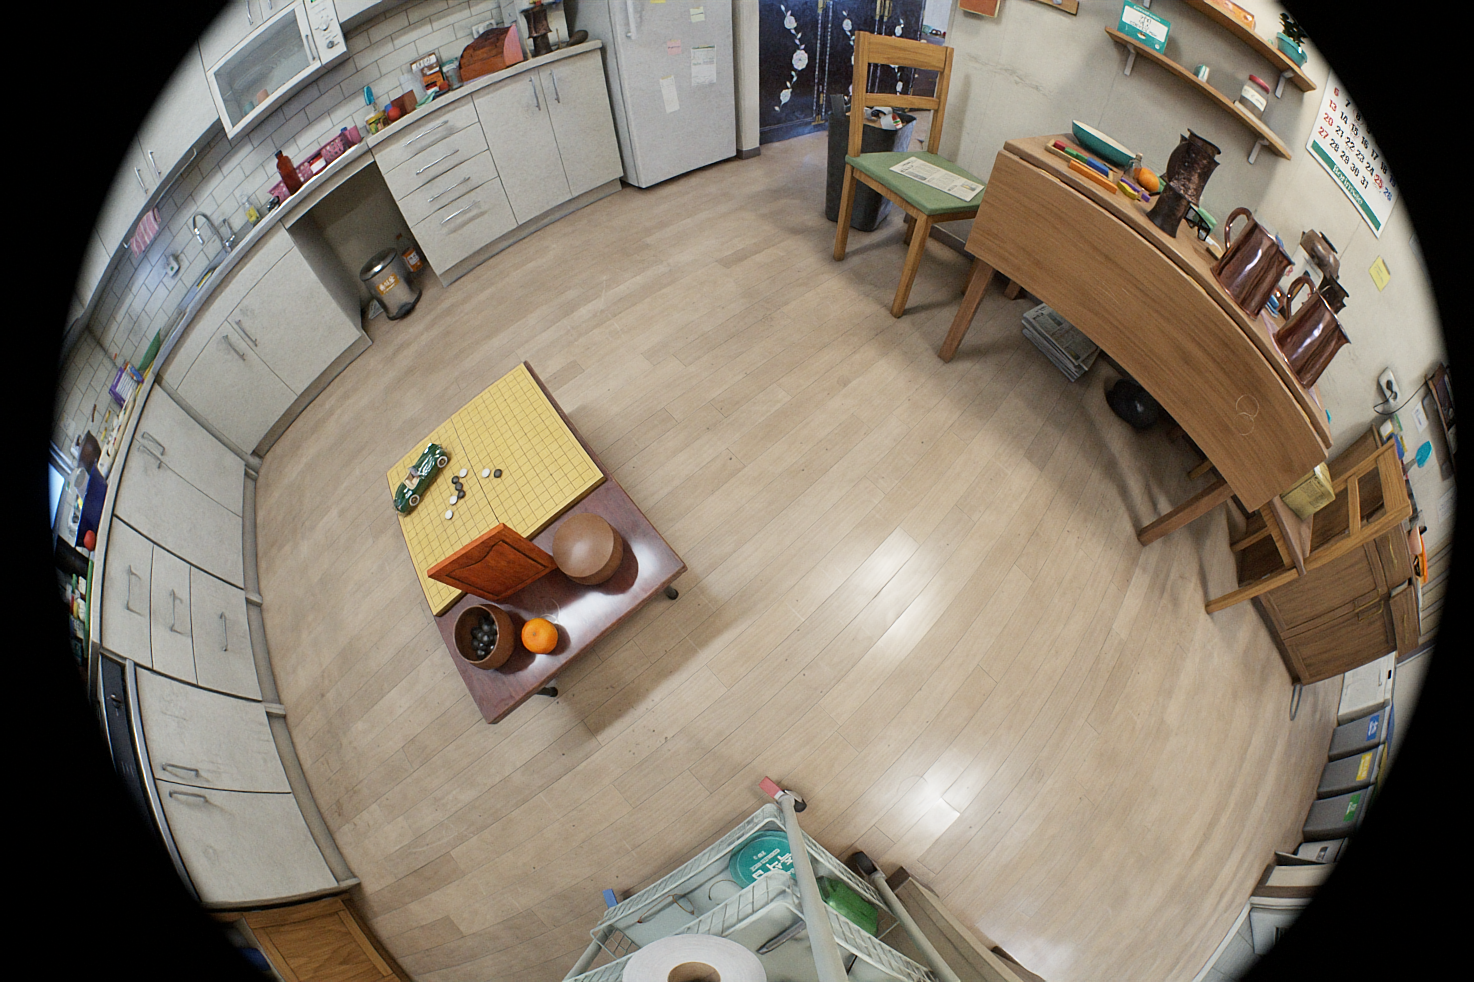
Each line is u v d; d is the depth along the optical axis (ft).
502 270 5.093
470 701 2.550
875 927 1.314
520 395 2.841
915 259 3.660
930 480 3.441
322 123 2.356
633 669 2.754
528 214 5.119
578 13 3.398
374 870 1.540
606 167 5.420
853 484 3.432
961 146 3.932
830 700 2.649
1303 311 0.901
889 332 4.274
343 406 4.026
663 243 5.134
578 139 4.726
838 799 2.303
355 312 4.284
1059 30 1.858
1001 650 2.744
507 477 2.518
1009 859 1.905
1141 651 2.580
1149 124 1.919
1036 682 2.594
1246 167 1.239
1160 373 2.033
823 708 2.624
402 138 2.887
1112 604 2.825
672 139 5.387
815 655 2.804
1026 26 2.087
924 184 3.349
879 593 3.005
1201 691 2.249
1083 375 4.081
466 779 2.232
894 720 2.558
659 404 3.830
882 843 2.114
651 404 3.832
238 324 2.312
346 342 4.071
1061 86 2.397
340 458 3.627
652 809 2.268
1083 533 3.161
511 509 2.411
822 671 2.749
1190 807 1.649
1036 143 2.098
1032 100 2.790
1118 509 3.258
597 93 4.298
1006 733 2.431
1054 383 3.997
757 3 3.958
